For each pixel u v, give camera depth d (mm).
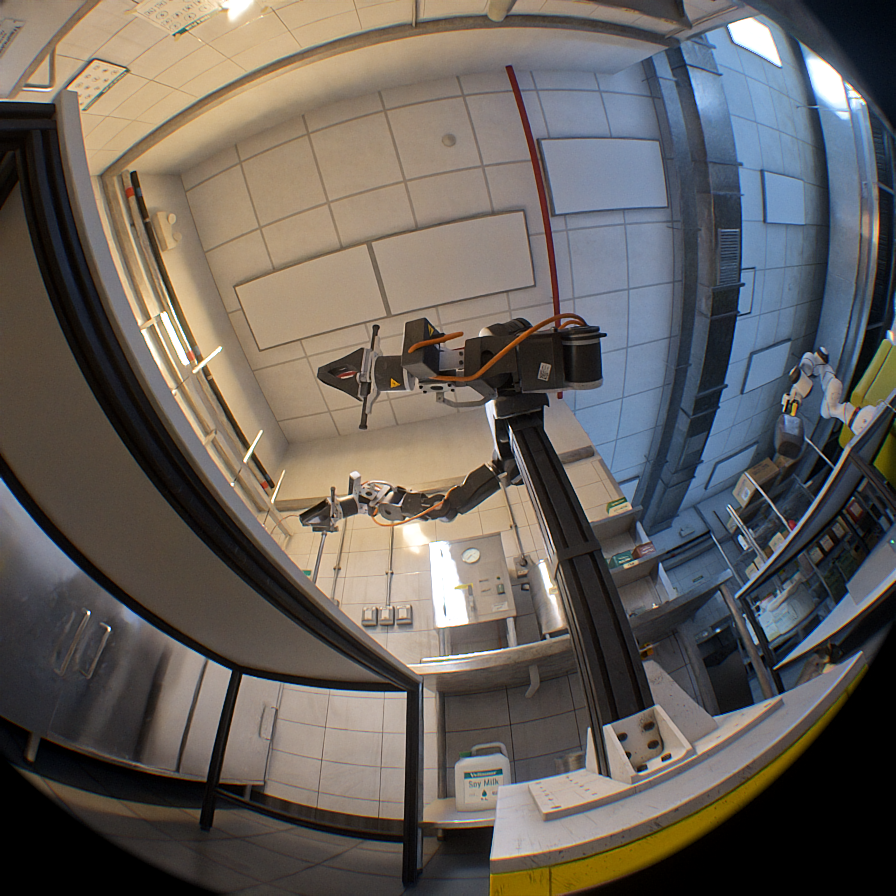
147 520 343
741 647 1632
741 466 3648
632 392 3016
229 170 2114
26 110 77
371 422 3228
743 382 2906
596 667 218
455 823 304
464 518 2080
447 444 2797
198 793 414
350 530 2214
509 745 767
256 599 429
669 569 3429
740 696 461
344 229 2384
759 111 1269
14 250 164
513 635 1038
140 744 355
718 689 592
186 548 366
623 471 3579
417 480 2513
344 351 2876
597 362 401
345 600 1709
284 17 719
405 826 282
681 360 2577
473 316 2700
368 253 2424
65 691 271
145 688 544
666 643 898
